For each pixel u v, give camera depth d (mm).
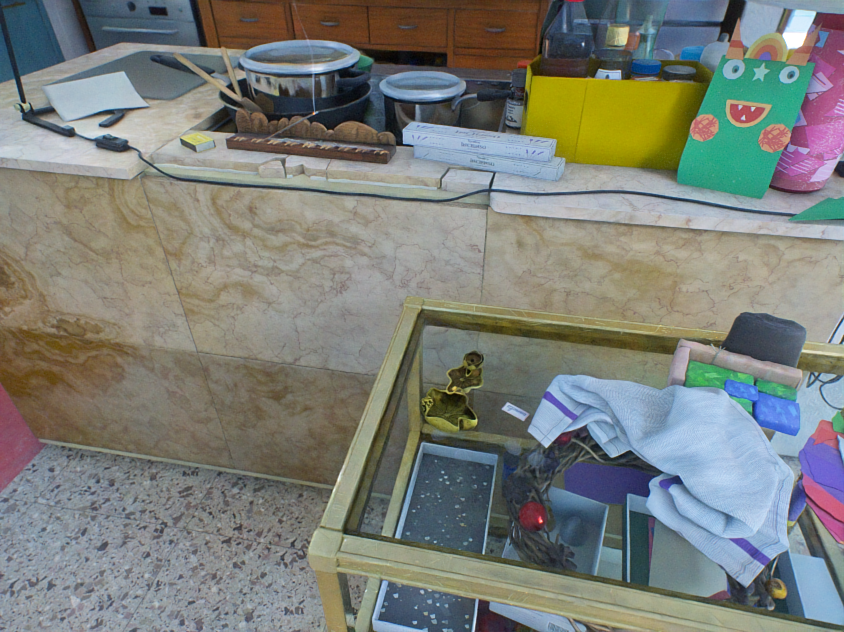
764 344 720
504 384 1095
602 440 648
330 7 2642
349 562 548
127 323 1201
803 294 865
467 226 907
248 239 1008
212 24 2788
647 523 893
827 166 827
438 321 867
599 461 904
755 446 617
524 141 911
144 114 1167
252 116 1021
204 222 1005
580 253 895
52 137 1057
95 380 1342
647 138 912
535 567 547
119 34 2902
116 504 1402
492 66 2654
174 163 1000
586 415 668
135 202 1007
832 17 738
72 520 1369
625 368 1015
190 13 2766
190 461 1472
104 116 1155
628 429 629
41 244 1112
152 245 1058
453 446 1035
